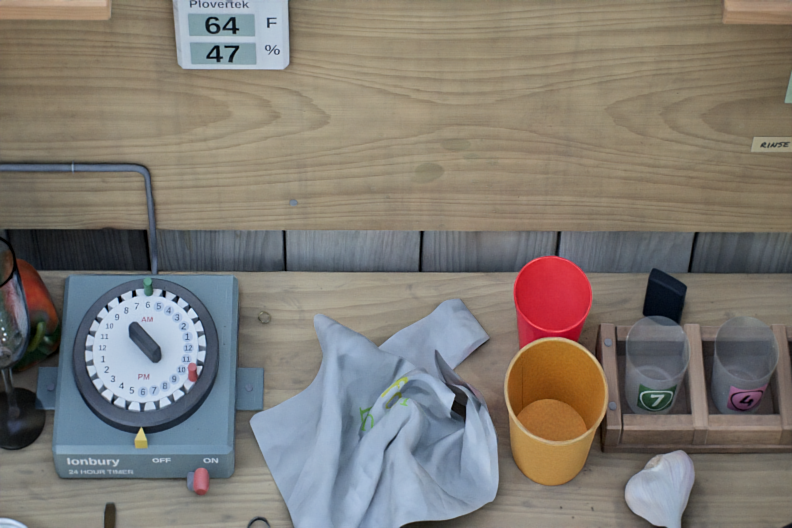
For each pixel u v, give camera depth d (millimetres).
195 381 1994
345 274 2125
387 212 2068
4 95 1937
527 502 2003
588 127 1982
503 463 2023
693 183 2043
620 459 2029
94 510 1988
